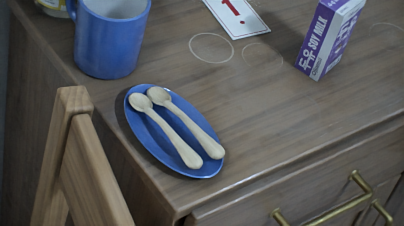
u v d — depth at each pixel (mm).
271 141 930
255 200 901
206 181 871
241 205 888
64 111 807
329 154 949
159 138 895
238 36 1046
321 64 998
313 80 1017
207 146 872
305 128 955
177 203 844
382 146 1017
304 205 998
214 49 1022
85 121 804
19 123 1149
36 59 1030
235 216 899
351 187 1052
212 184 870
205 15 1066
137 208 927
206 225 871
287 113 967
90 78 946
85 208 797
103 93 933
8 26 1084
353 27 1006
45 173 888
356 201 987
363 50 1077
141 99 918
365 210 1150
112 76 943
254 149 917
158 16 1046
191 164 853
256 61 1021
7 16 1071
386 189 1141
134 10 953
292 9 1110
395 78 1049
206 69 994
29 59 1049
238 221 913
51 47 970
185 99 951
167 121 915
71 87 826
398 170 1115
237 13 1078
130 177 917
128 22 888
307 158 938
